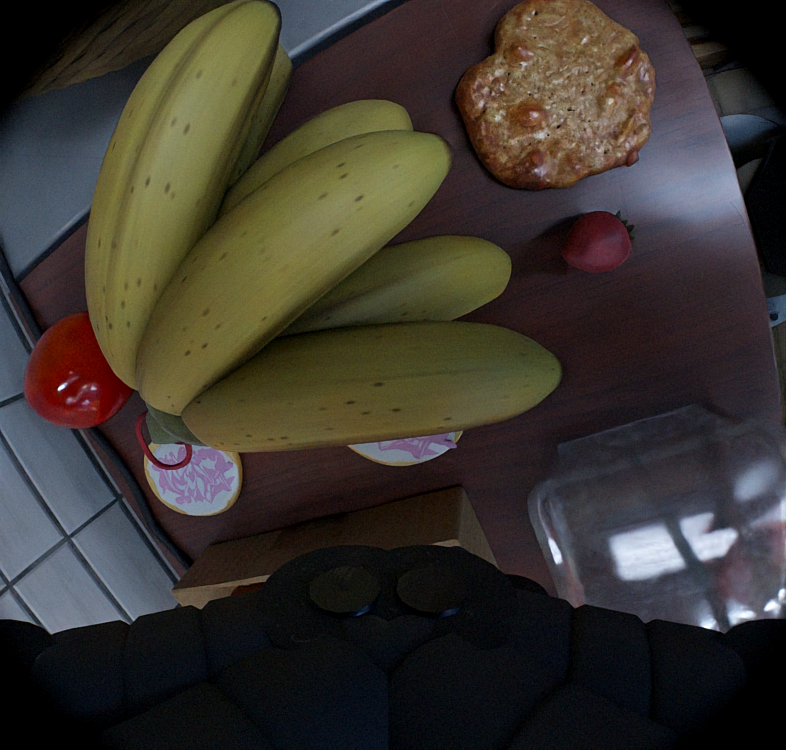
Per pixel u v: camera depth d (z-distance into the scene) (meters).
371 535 0.213
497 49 0.144
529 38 0.140
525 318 0.186
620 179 0.158
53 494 0.258
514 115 0.149
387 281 0.124
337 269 0.099
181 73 0.083
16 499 0.234
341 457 0.233
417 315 0.130
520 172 0.155
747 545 0.200
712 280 0.163
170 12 0.133
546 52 0.140
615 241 0.146
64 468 0.271
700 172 0.150
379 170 0.093
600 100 0.142
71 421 0.195
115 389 0.204
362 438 0.107
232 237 0.092
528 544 0.227
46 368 0.182
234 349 0.105
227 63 0.087
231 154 0.097
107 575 0.273
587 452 0.201
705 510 0.198
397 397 0.100
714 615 0.219
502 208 0.172
